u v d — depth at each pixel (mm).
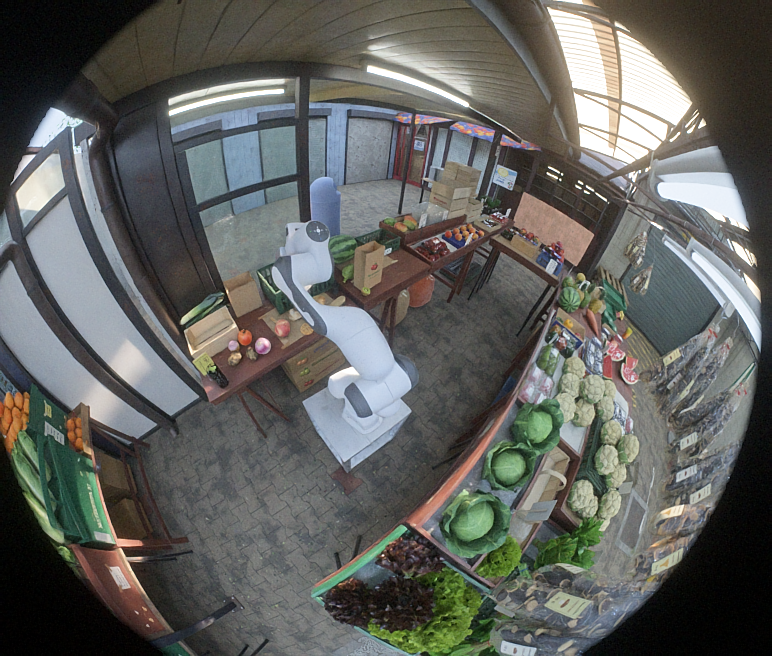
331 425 1108
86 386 668
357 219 4226
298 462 1495
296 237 604
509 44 239
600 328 1465
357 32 373
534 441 754
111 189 413
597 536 384
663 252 1947
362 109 4456
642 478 1045
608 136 1158
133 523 600
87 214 388
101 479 583
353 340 533
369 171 6124
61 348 447
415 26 302
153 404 1234
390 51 556
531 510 510
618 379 1163
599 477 647
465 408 1898
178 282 1044
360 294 1417
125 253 620
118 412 962
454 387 2036
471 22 205
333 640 489
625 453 557
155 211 718
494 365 2228
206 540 898
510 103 976
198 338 1122
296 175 1185
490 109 1404
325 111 3816
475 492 707
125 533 486
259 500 1244
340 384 853
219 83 499
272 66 581
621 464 573
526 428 724
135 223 658
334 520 1233
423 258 1738
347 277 1459
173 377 1318
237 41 267
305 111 903
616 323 1729
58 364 431
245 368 1052
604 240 3165
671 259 1790
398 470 1525
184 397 1487
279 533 1101
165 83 299
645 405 1778
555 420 758
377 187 5929
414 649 212
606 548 653
